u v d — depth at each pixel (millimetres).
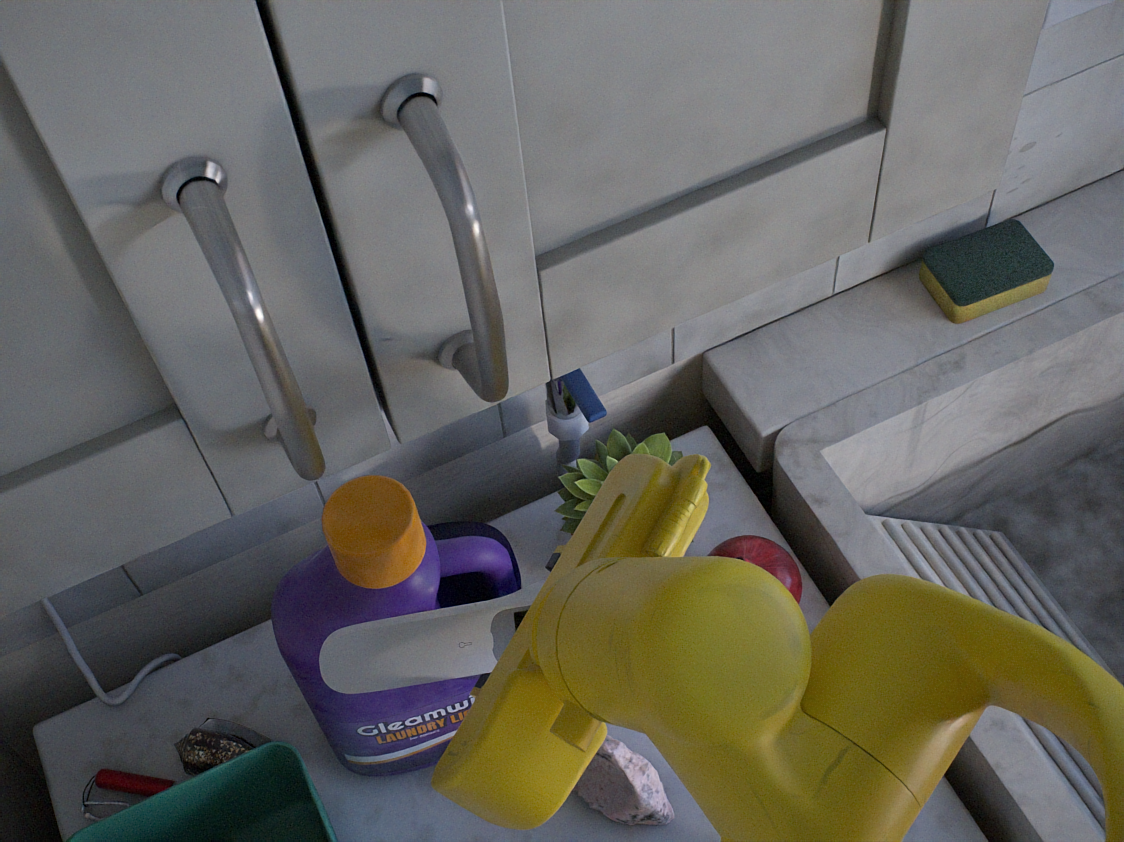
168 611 1141
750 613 527
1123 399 1325
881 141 569
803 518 1131
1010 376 1186
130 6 376
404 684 746
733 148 544
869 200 597
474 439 1139
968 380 1161
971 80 565
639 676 523
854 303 1216
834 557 1100
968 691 553
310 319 498
